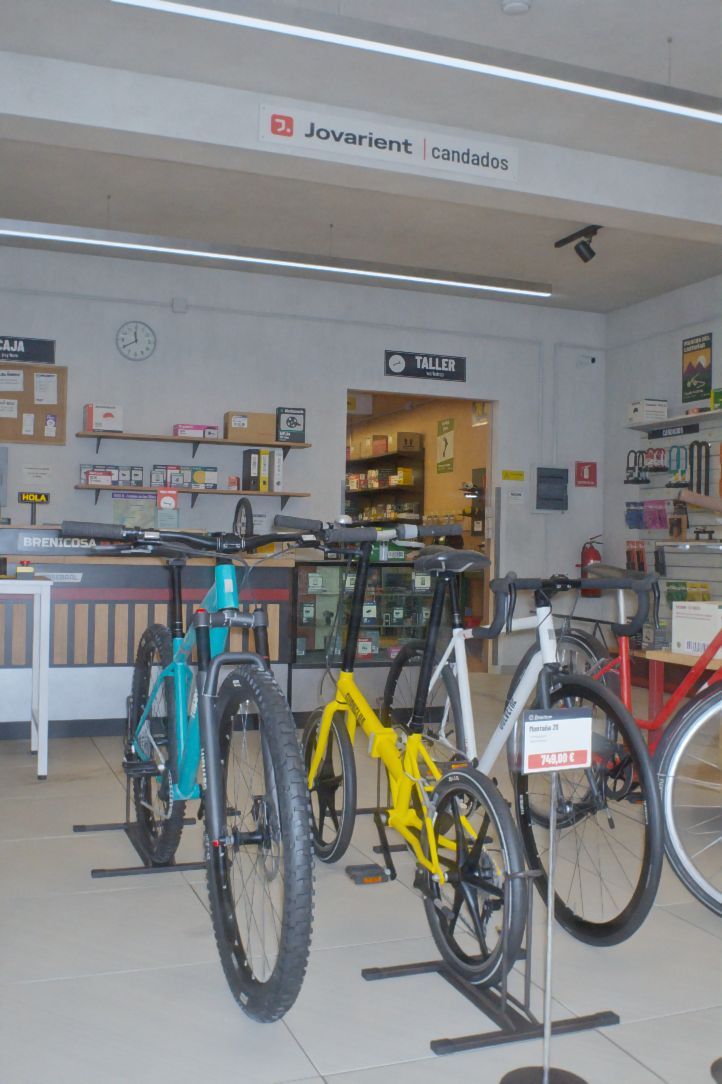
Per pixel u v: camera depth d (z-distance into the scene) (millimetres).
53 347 7280
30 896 2912
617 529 8663
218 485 7697
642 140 5104
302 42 4179
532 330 8631
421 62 4335
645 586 2763
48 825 3658
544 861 3360
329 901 2940
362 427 14201
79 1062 1972
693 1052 2059
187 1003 2251
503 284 6976
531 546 8622
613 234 6648
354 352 8076
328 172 4928
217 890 2459
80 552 5286
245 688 2215
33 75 4314
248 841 2222
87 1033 2094
